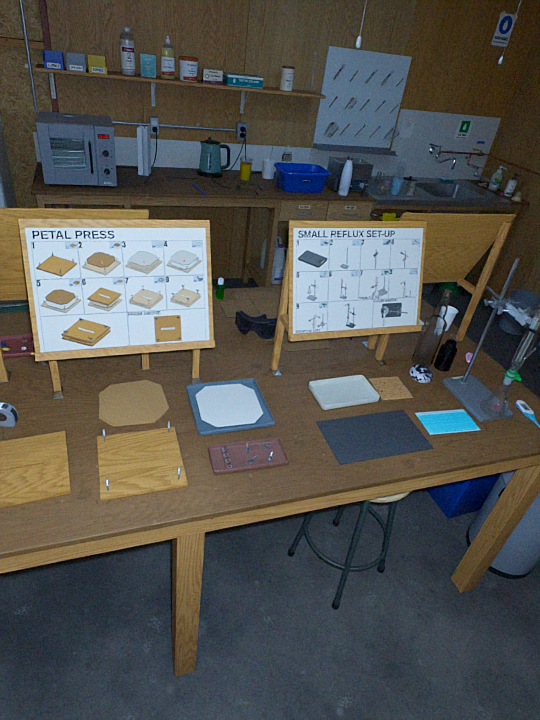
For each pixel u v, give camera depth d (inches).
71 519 41.31
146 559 76.07
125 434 49.56
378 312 57.27
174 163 134.70
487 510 80.09
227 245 154.62
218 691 62.35
